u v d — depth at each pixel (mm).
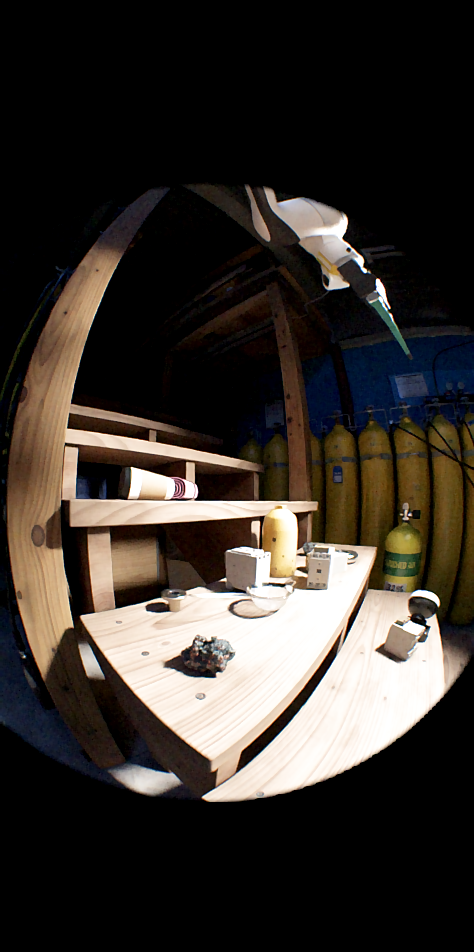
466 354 725
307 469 981
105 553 324
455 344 787
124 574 1439
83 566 332
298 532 905
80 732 233
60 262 1152
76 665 280
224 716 125
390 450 1071
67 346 288
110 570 328
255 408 2420
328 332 1604
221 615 325
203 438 1204
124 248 320
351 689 254
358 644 395
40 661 235
